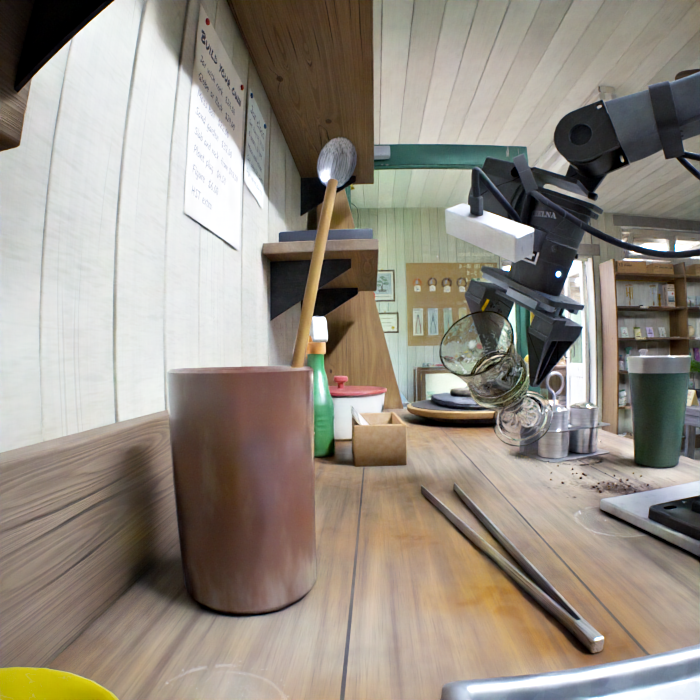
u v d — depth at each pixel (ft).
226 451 0.805
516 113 8.511
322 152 0.972
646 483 1.546
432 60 6.857
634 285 14.519
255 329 2.540
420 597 0.892
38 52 0.581
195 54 1.501
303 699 0.581
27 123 0.710
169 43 1.293
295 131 3.190
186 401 0.821
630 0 4.839
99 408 1.020
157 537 1.097
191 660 0.662
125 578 0.917
